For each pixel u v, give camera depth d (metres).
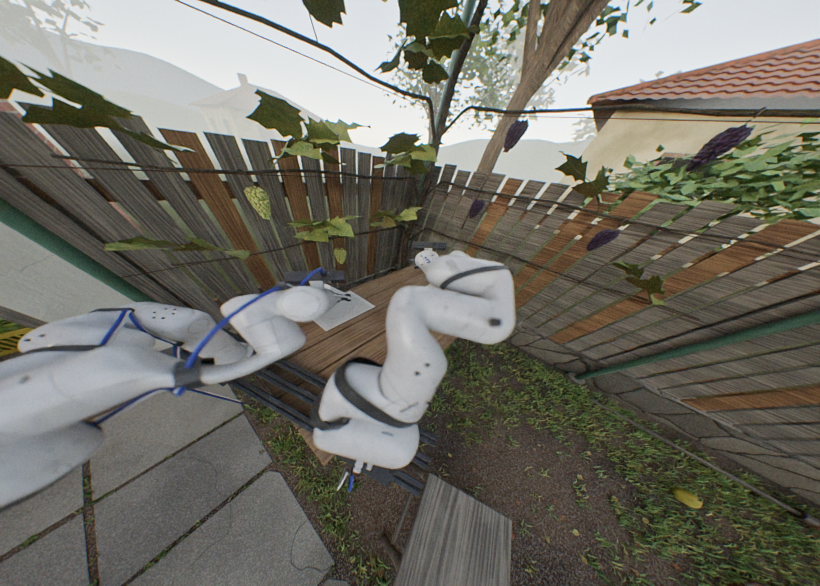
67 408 0.176
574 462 1.083
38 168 0.502
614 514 0.930
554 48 2.498
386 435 0.282
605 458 1.117
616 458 1.110
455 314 0.244
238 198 0.821
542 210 1.087
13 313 0.733
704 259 0.838
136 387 0.203
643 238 0.921
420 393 0.233
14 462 0.167
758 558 0.870
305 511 0.821
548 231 1.125
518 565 0.775
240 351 0.608
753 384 0.955
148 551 0.699
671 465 1.129
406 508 0.784
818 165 1.313
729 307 0.866
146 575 0.662
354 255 1.589
